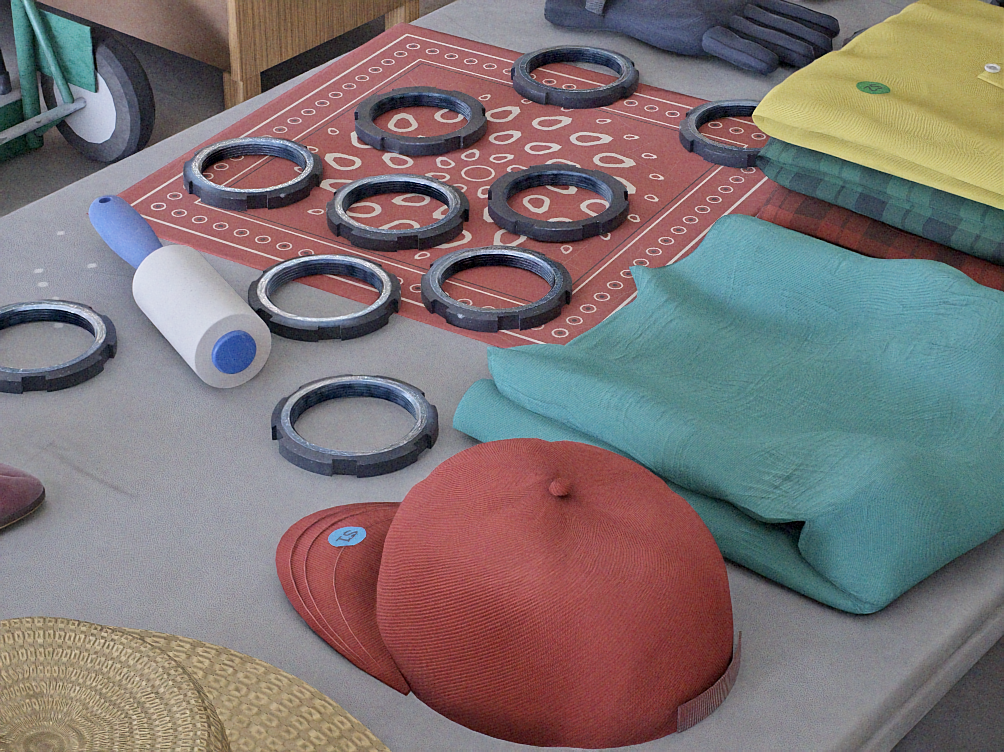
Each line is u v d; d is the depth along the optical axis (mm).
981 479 1259
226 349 1400
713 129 1734
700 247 1514
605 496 1166
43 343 1463
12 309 1476
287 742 1122
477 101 1745
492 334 1477
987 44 1590
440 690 1153
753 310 1468
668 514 1162
